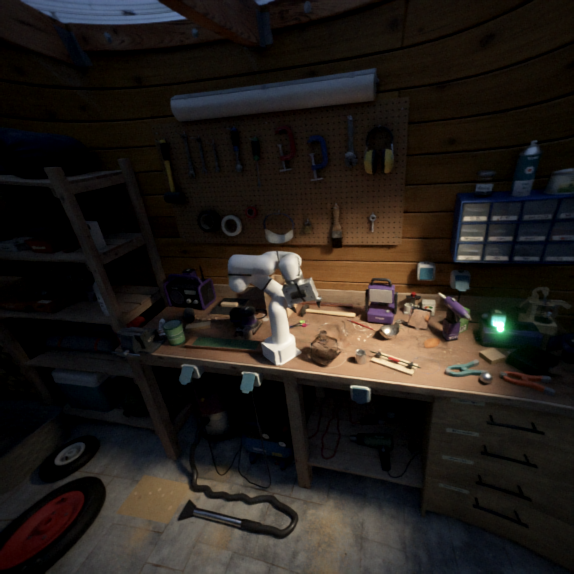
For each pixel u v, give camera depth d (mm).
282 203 1747
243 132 1636
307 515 1791
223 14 1151
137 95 1721
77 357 2307
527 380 1277
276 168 1672
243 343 1646
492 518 1571
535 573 1613
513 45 1282
